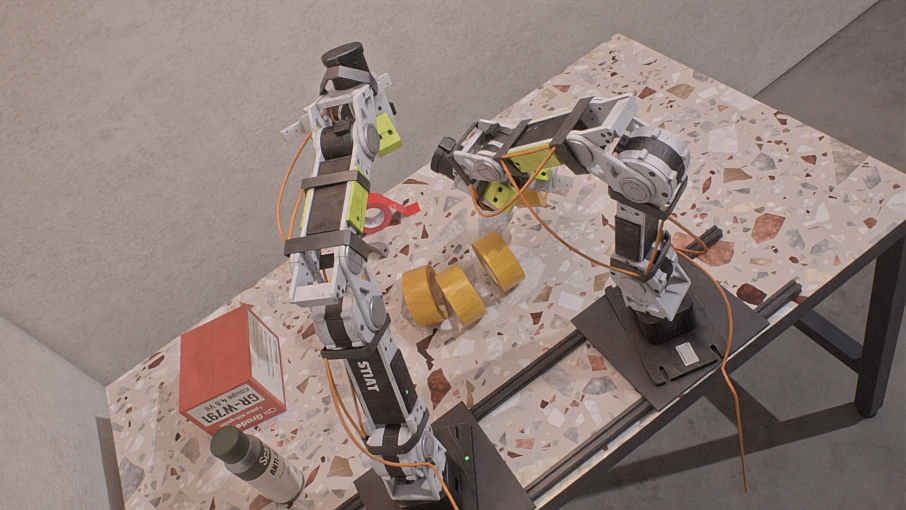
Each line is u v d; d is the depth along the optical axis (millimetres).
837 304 1923
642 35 2095
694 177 1328
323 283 809
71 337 1653
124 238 1592
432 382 1238
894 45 2470
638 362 1090
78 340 1667
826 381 1798
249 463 1075
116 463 1565
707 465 1771
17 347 1509
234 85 1536
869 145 2230
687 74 1526
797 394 1804
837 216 1161
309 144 1711
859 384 1625
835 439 1700
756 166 1291
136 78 1422
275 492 1141
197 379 1268
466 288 1219
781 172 1262
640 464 1834
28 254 1497
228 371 1253
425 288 1247
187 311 1784
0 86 1302
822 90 2455
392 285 1430
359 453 1196
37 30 1285
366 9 1600
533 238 1375
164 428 1398
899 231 1127
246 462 1072
